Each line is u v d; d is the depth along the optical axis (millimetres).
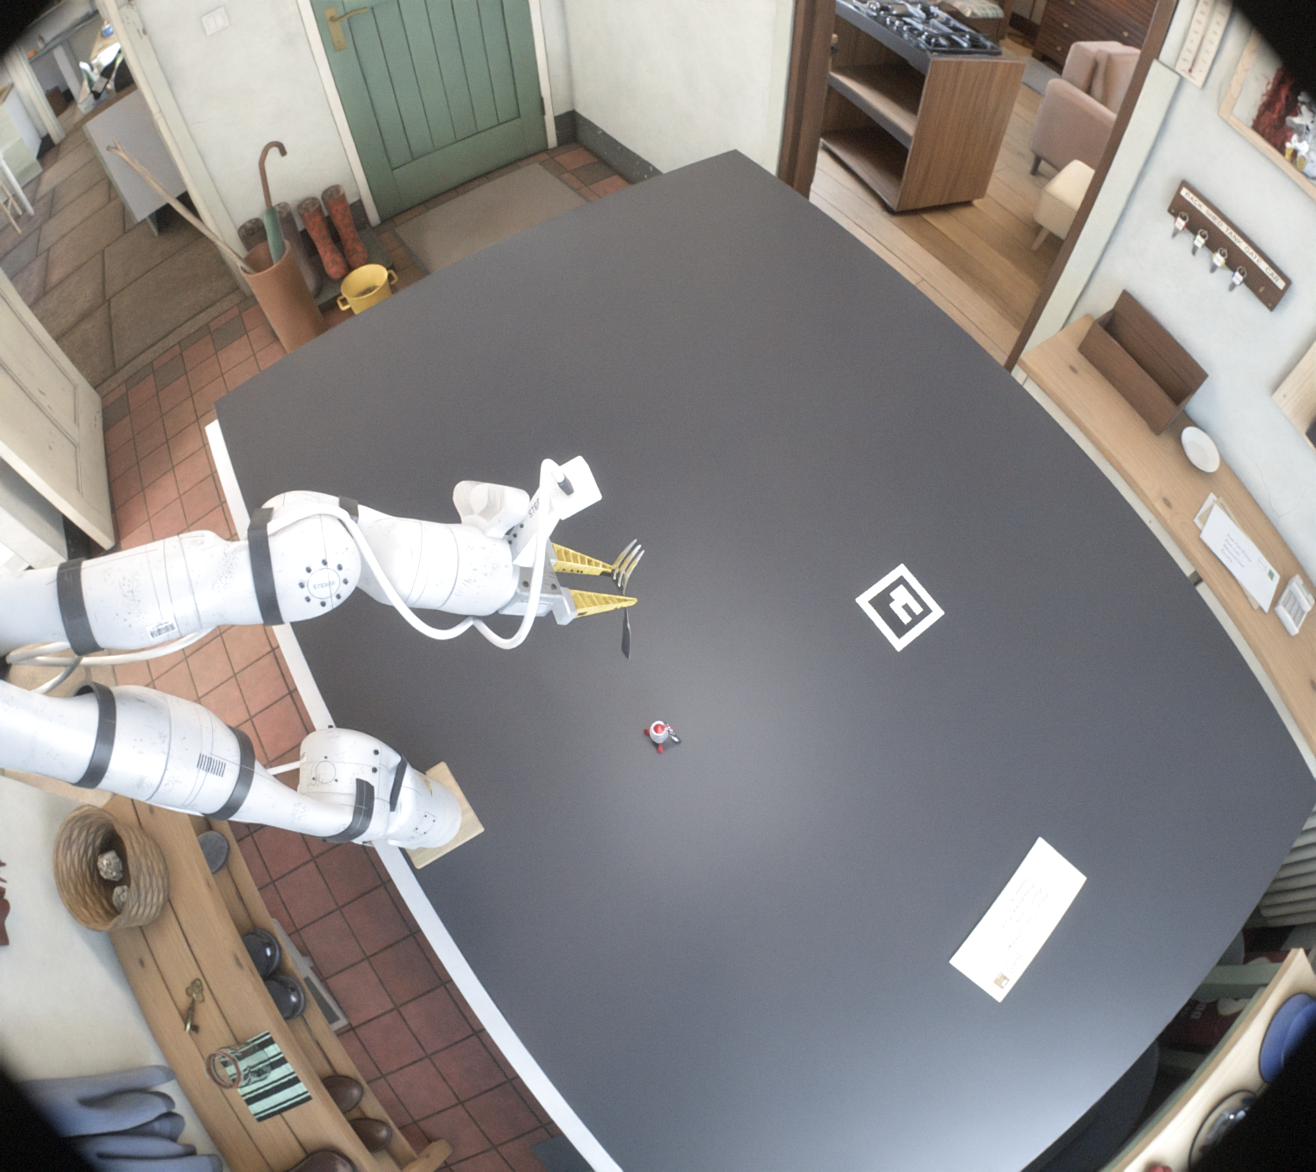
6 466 1689
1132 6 2700
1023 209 2764
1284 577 1039
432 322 1313
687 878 890
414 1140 1367
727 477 1142
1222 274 951
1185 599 1021
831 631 1029
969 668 995
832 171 2838
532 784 950
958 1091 728
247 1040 1100
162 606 411
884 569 1067
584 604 682
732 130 2048
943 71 2010
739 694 995
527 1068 781
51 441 1880
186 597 421
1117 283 1205
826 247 1375
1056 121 2511
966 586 1050
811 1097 747
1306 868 1104
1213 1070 696
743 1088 759
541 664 1022
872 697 985
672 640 1031
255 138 2085
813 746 959
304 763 635
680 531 1104
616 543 1099
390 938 1620
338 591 482
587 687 1006
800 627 1033
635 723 982
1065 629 1012
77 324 2727
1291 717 951
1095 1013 751
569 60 2582
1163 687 959
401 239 2709
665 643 1030
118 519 2191
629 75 2307
